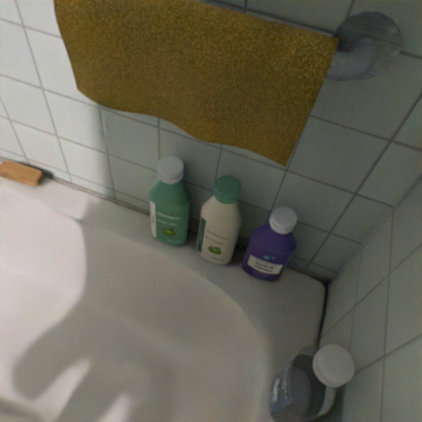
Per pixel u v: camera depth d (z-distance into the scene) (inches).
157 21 14.34
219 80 15.05
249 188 24.32
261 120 15.96
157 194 24.58
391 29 14.21
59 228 32.17
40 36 20.98
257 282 28.00
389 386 14.44
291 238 24.00
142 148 25.14
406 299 15.58
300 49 13.41
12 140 30.15
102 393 33.34
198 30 14.09
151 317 36.14
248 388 25.34
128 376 34.40
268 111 15.46
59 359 34.71
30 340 35.47
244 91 15.16
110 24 14.93
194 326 33.28
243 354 27.54
